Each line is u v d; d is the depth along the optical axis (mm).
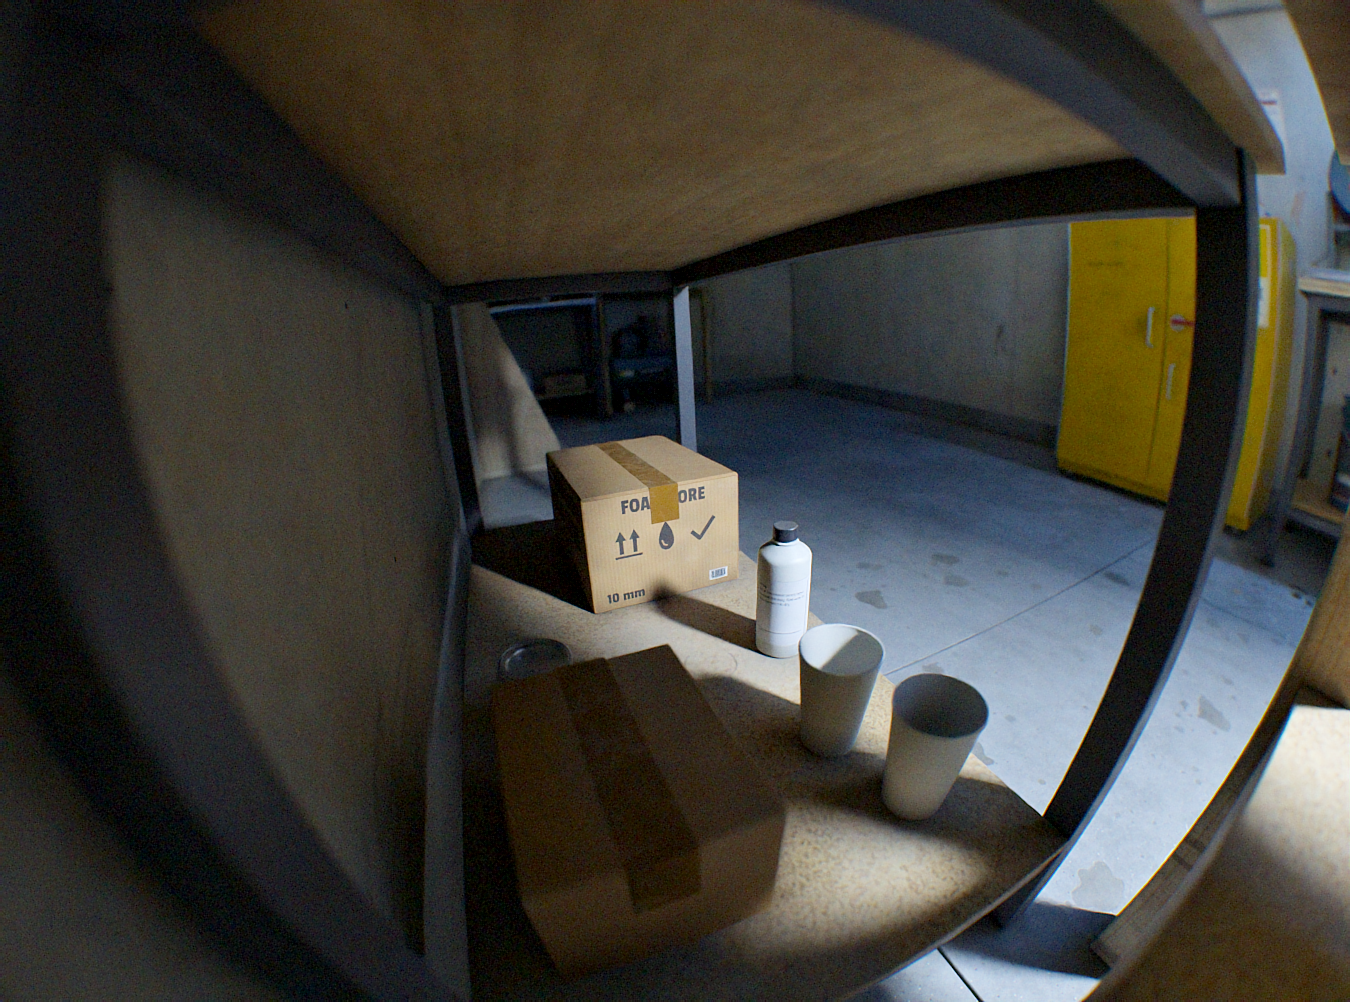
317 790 249
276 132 167
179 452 182
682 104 243
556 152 307
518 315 3869
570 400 4210
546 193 409
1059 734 655
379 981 125
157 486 163
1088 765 320
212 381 216
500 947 312
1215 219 179
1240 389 193
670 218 560
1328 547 900
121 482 80
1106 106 118
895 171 357
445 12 131
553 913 249
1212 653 704
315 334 384
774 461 2338
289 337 327
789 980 277
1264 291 872
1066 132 216
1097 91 110
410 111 207
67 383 62
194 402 197
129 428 84
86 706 65
